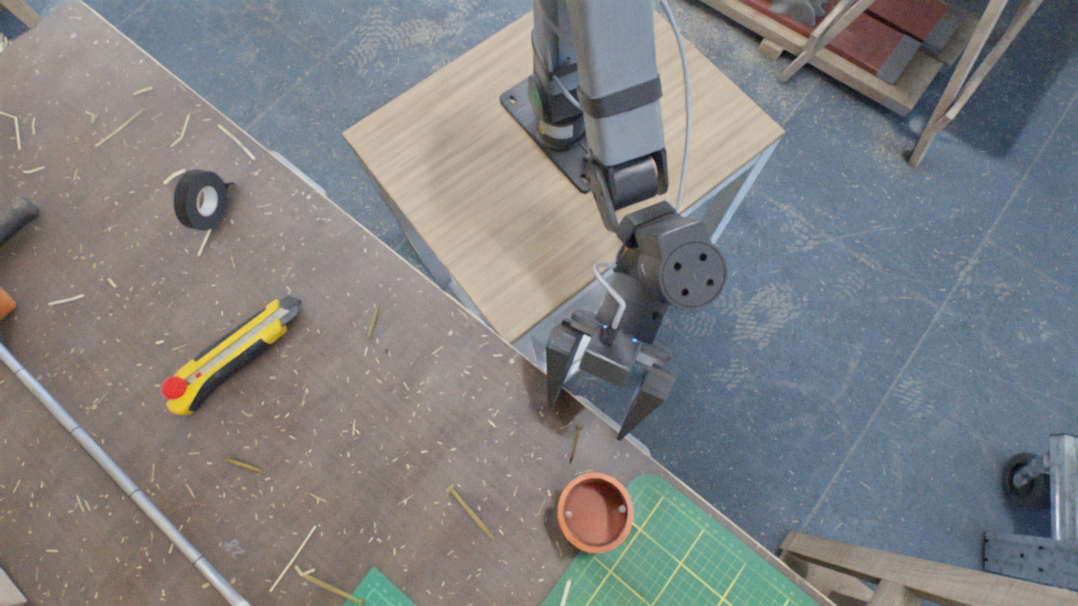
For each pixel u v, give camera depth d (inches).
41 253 28.09
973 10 69.85
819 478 53.82
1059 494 46.89
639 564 23.17
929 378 56.43
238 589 23.32
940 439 54.66
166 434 25.29
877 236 61.12
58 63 31.57
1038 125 64.80
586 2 16.81
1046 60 67.43
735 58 68.46
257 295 27.18
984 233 60.96
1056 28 68.78
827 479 53.78
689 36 69.58
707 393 56.45
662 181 21.57
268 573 23.48
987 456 54.09
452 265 29.25
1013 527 52.18
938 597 30.27
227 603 23.17
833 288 59.46
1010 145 64.10
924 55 64.38
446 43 70.04
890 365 56.90
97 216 28.64
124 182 29.20
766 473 54.06
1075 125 64.70
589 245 29.42
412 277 27.29
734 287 59.73
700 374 57.04
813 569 49.79
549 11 21.10
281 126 66.92
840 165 63.80
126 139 29.98
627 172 20.96
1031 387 55.96
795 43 65.28
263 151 29.58
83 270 27.77
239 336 25.84
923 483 53.49
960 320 58.14
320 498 24.33
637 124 19.77
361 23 71.25
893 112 65.73
